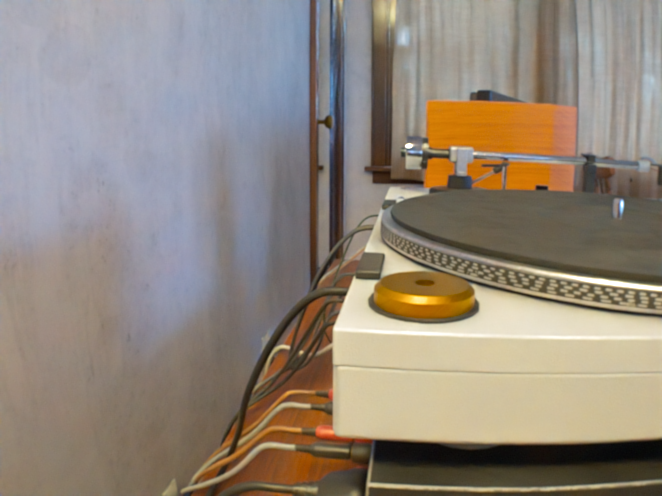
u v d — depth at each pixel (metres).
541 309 0.184
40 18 0.440
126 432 0.643
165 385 0.764
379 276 0.222
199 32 0.831
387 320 0.176
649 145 2.488
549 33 2.420
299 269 1.731
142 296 0.692
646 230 0.263
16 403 0.433
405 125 2.692
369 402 0.172
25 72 0.431
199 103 0.857
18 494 0.420
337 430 0.177
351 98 2.784
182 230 0.818
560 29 2.451
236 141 1.057
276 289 1.435
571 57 2.435
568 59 2.444
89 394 0.561
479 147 0.762
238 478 0.395
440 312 0.173
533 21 2.475
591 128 2.509
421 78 2.581
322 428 0.343
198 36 0.829
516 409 0.165
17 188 0.437
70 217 0.525
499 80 2.518
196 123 0.850
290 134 1.528
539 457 0.187
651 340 0.153
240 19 1.030
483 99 1.042
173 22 0.733
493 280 0.207
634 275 0.175
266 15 1.213
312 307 0.809
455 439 0.171
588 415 0.162
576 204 0.356
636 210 0.336
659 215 0.319
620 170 2.557
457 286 0.186
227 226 1.027
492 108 0.743
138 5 0.626
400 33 2.573
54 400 0.494
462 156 0.492
